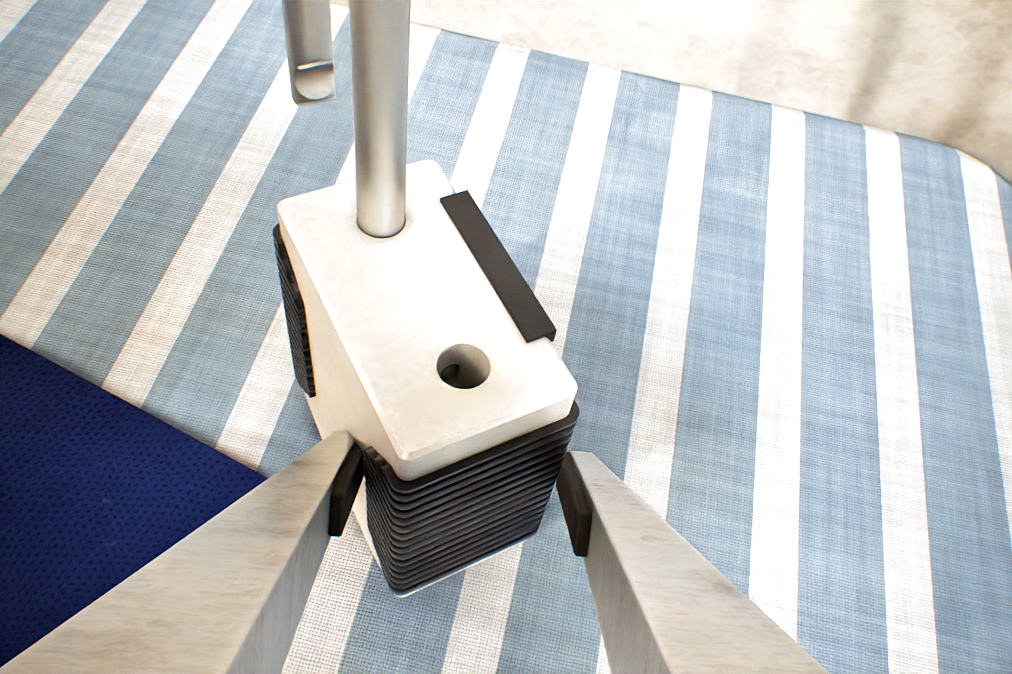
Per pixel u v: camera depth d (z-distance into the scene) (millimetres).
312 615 179
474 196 248
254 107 259
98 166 240
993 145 329
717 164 267
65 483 186
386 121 129
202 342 212
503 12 327
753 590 192
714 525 199
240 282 223
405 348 137
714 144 271
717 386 221
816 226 256
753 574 194
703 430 213
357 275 144
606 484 144
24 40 264
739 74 327
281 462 197
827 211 260
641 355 224
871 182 269
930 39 301
